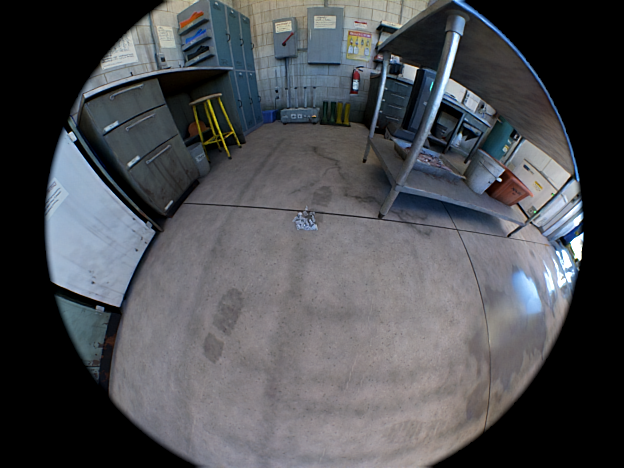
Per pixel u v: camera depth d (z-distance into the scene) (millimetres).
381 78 500
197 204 745
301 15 623
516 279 338
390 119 1432
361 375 275
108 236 234
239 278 478
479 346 221
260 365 294
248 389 233
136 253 396
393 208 718
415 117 892
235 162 1062
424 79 584
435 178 550
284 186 818
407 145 704
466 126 1381
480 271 443
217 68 540
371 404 202
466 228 633
